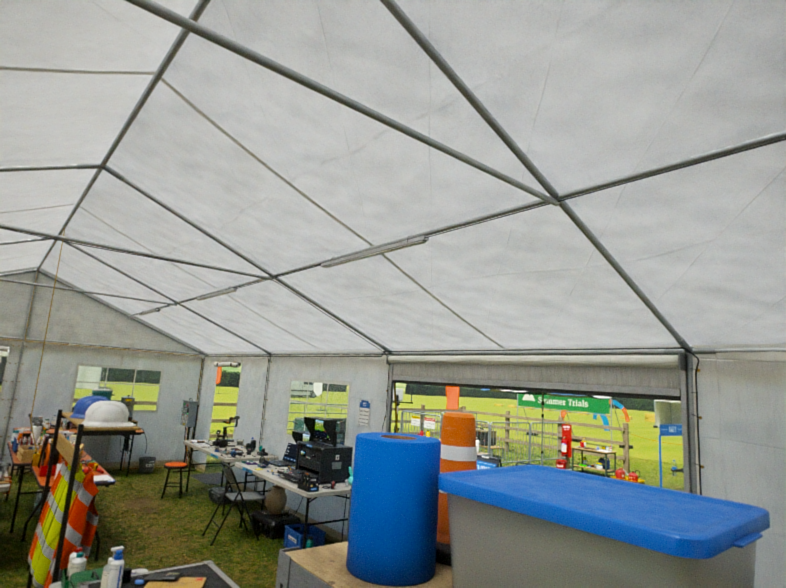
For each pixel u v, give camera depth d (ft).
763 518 1.987
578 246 8.885
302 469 18.443
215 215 13.211
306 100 7.973
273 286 16.619
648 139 6.401
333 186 9.864
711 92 5.547
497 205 8.684
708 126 5.948
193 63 8.211
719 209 6.970
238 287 18.060
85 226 18.106
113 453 29.192
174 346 32.018
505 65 6.193
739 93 5.448
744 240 7.300
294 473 17.575
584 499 2.104
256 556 16.688
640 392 10.955
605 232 8.305
